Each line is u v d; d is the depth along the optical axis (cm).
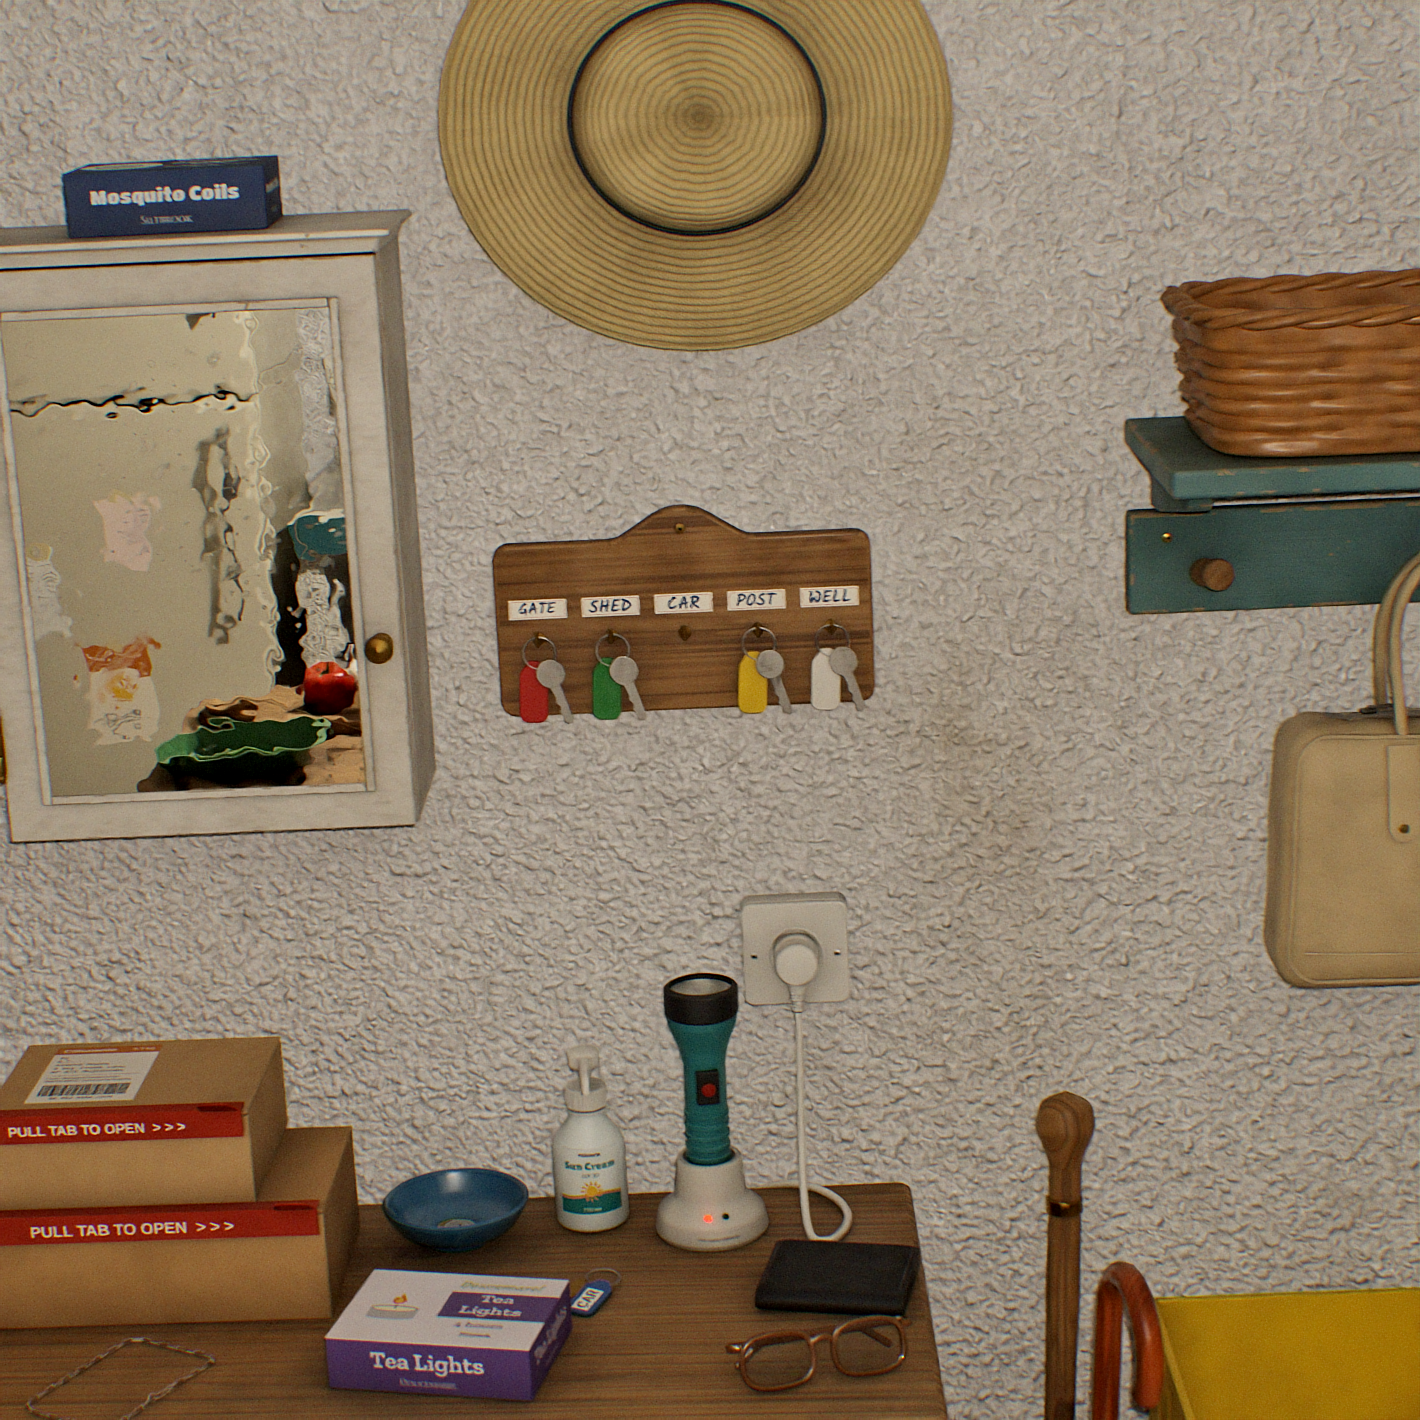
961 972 234.0
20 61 215.6
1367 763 218.1
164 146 217.3
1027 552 225.2
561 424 222.6
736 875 232.0
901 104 211.5
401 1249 228.9
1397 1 214.4
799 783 229.9
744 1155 238.0
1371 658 227.4
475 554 225.3
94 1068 224.8
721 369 221.4
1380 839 218.6
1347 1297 237.5
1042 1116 232.3
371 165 217.6
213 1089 219.5
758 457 223.2
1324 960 221.0
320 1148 226.5
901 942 233.3
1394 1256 240.3
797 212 212.1
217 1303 217.6
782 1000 231.2
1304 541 222.3
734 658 225.1
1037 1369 243.0
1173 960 233.6
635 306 214.6
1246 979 234.0
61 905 232.4
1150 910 232.5
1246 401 200.7
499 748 229.3
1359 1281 240.8
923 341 221.0
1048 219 218.6
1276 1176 238.4
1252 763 229.4
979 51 215.4
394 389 211.6
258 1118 219.3
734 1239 225.9
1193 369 206.8
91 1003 234.7
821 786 230.0
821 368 221.5
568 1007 234.8
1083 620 226.6
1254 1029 235.1
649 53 202.6
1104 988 234.2
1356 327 197.7
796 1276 216.9
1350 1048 235.5
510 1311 208.4
